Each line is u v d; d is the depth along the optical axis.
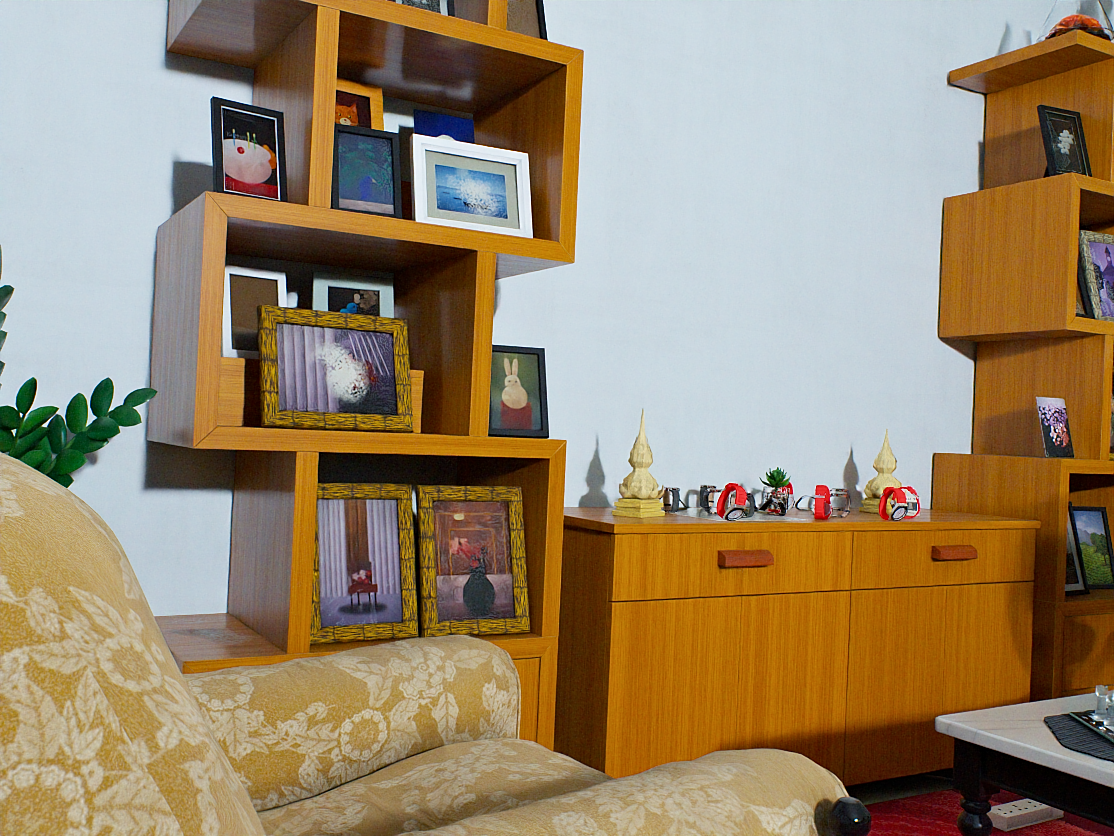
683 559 2.301
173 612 2.206
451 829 1.027
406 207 2.214
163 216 2.188
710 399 2.891
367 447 1.947
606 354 2.724
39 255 2.075
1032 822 2.492
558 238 2.147
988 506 3.133
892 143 3.223
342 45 2.095
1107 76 3.062
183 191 2.207
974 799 1.626
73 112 2.103
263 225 1.889
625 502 2.425
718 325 2.902
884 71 3.203
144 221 2.170
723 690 2.359
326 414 1.952
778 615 2.436
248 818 0.932
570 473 2.675
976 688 2.772
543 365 2.187
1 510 0.809
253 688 1.563
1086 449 3.066
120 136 2.146
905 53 3.246
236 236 2.018
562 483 2.152
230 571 2.243
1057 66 3.138
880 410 3.209
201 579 2.233
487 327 2.066
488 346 2.068
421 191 2.095
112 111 2.138
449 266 2.163
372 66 2.211
